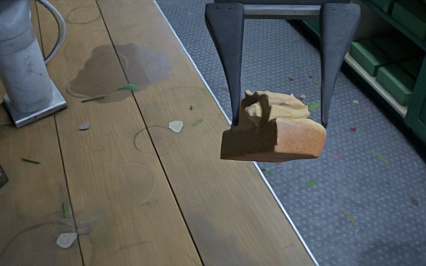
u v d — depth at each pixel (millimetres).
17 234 713
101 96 964
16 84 856
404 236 1736
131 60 1059
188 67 1032
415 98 1939
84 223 725
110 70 1032
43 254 686
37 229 720
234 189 773
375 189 1911
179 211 743
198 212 740
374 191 1903
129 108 933
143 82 995
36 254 686
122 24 1181
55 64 1057
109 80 1004
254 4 453
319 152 378
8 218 736
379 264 1652
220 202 754
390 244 1713
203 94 960
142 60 1057
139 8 1242
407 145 2094
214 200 757
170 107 932
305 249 685
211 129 882
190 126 889
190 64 1040
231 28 432
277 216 730
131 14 1219
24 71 844
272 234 706
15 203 759
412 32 1904
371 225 1780
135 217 735
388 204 1851
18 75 843
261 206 746
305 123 365
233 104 405
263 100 381
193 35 2827
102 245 697
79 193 773
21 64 832
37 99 896
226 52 424
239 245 693
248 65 2580
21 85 860
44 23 1203
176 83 990
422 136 1963
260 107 383
